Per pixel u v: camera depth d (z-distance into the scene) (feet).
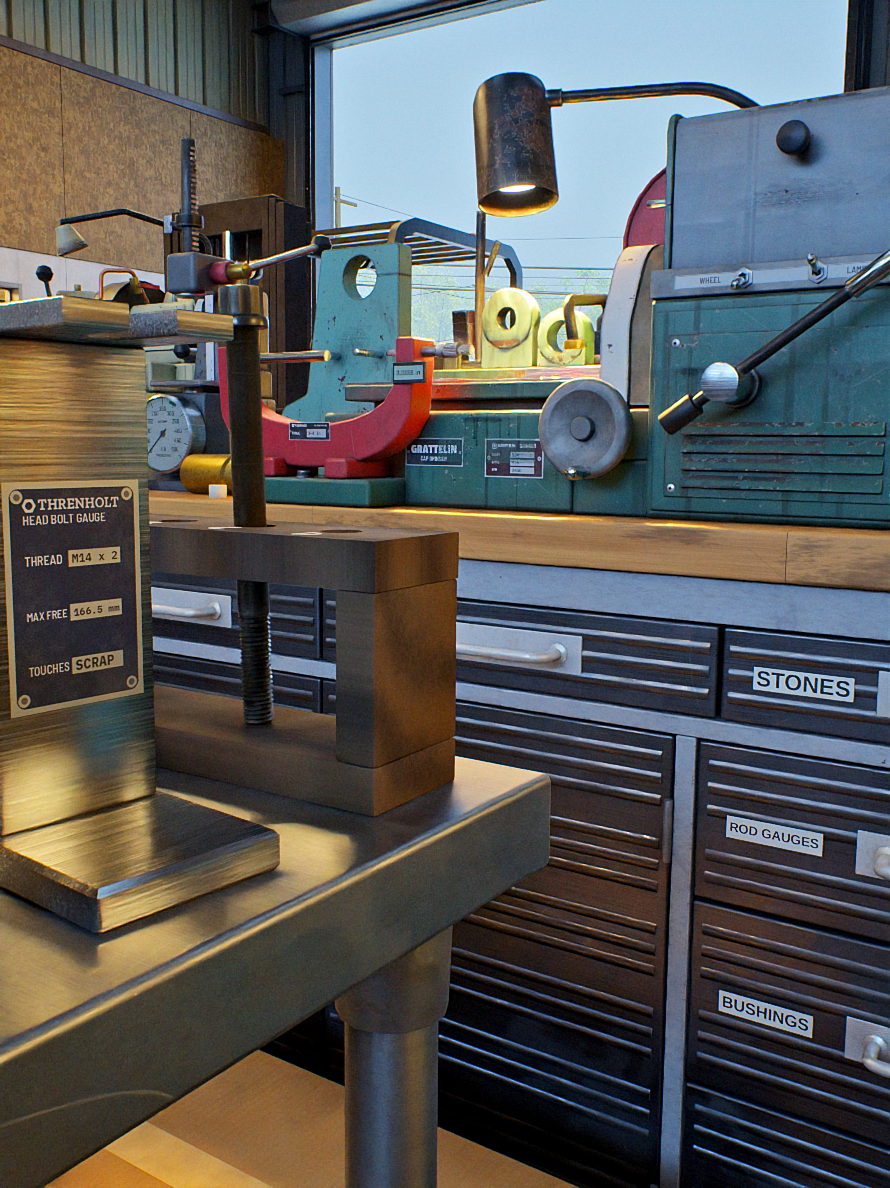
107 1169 3.145
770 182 3.293
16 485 1.153
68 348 1.185
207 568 1.496
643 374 3.679
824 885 3.161
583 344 3.993
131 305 6.018
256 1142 3.272
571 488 3.692
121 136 27.212
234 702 1.724
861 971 3.126
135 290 5.939
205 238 6.038
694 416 3.219
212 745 1.525
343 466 3.945
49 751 1.211
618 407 3.396
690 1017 3.438
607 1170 3.660
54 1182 3.088
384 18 28.683
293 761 1.449
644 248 3.796
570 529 3.445
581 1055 3.670
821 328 3.142
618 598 3.422
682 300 3.380
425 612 1.447
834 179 3.194
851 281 2.934
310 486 4.029
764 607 3.174
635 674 3.421
